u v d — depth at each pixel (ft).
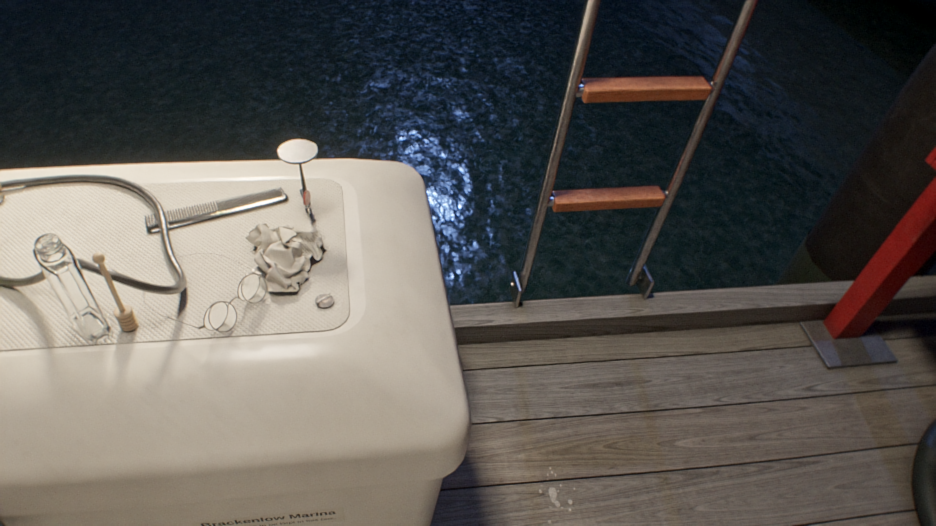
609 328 4.986
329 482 2.390
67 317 2.338
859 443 4.470
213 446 2.198
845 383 4.824
